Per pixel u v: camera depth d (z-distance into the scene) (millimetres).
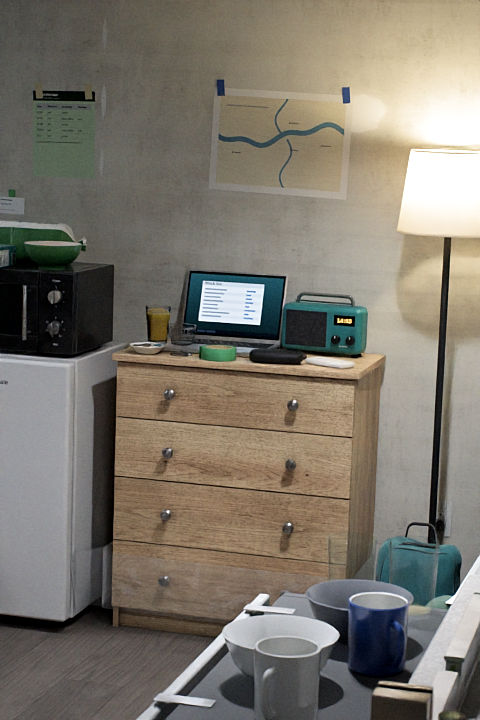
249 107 5083
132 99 5187
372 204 5016
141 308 5276
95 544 5112
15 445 4867
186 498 4873
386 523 5144
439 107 4918
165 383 4841
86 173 5264
